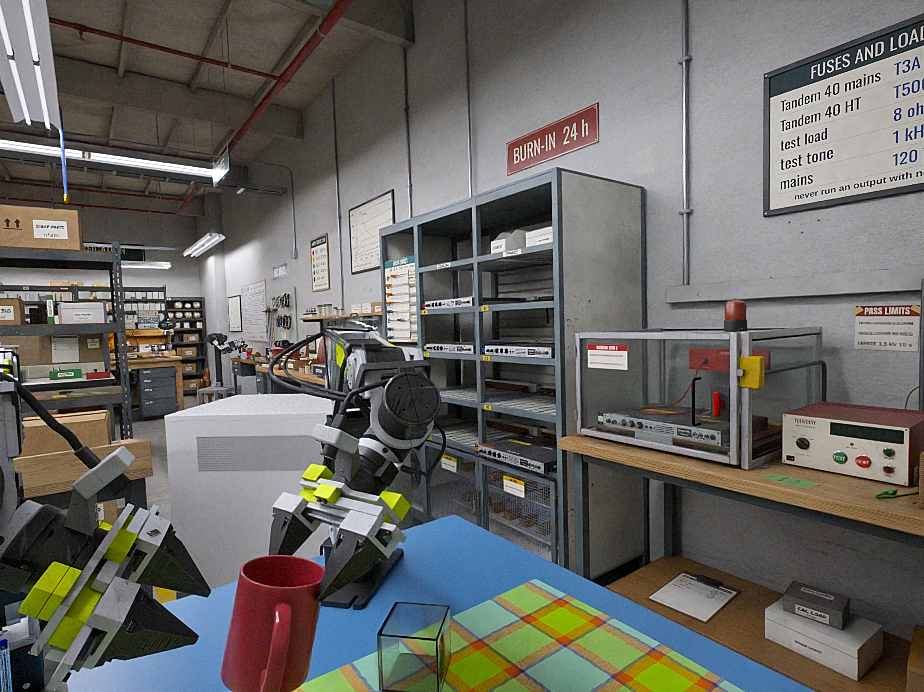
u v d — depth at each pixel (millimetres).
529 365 3063
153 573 449
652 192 2375
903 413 1450
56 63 4522
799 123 1871
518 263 2772
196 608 859
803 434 1465
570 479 2130
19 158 4889
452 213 2607
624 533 2367
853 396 1798
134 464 1624
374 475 555
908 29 1616
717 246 2149
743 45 2021
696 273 2229
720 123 2109
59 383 4213
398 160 4197
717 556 2227
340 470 548
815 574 1926
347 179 4995
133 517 462
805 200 1870
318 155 5543
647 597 1969
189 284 10343
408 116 4035
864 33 1714
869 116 1707
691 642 731
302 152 5919
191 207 9523
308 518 572
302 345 766
